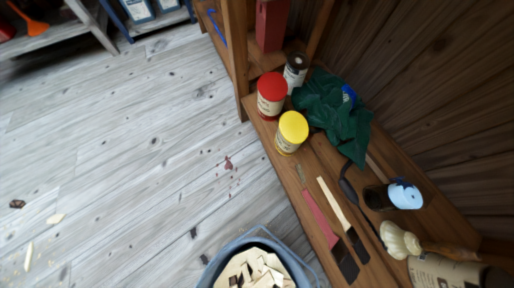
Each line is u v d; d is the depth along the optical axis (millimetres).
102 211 505
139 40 979
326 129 449
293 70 464
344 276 310
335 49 605
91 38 976
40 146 604
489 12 266
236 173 590
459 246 231
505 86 277
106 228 482
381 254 341
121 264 442
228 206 533
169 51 934
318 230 357
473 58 302
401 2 375
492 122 306
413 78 407
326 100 458
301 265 463
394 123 494
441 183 427
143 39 986
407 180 401
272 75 443
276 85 423
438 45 342
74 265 432
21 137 618
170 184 559
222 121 702
